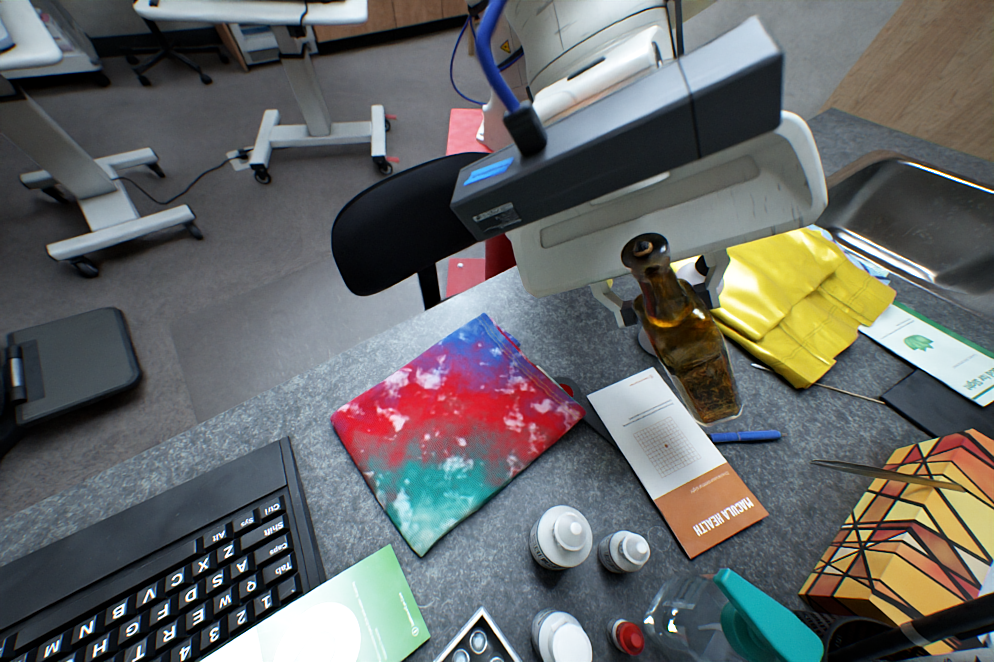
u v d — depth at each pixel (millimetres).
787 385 493
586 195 159
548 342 518
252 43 2592
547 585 361
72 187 1584
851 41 1742
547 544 310
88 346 1271
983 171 779
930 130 1492
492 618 345
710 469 418
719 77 121
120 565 350
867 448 450
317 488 403
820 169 216
